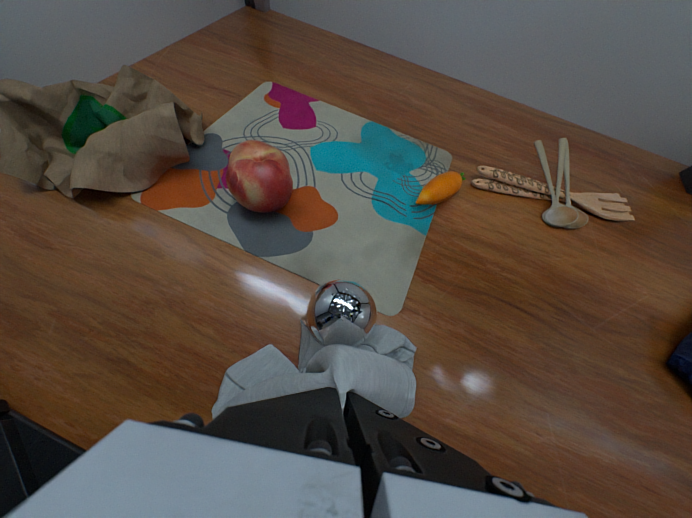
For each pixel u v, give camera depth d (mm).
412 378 193
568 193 418
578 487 248
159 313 270
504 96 587
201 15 535
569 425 274
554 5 446
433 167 436
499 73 555
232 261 308
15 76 342
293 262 316
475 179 423
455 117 520
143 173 321
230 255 312
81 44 387
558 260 380
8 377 228
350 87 519
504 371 291
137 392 235
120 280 280
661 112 504
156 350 253
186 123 344
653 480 260
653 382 310
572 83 521
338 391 98
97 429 220
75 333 251
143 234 309
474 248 369
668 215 466
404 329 298
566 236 405
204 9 536
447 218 389
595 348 321
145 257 296
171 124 302
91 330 254
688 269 408
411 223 371
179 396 238
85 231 301
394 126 478
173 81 451
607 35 450
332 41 599
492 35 509
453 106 539
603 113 541
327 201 369
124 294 274
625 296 366
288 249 324
